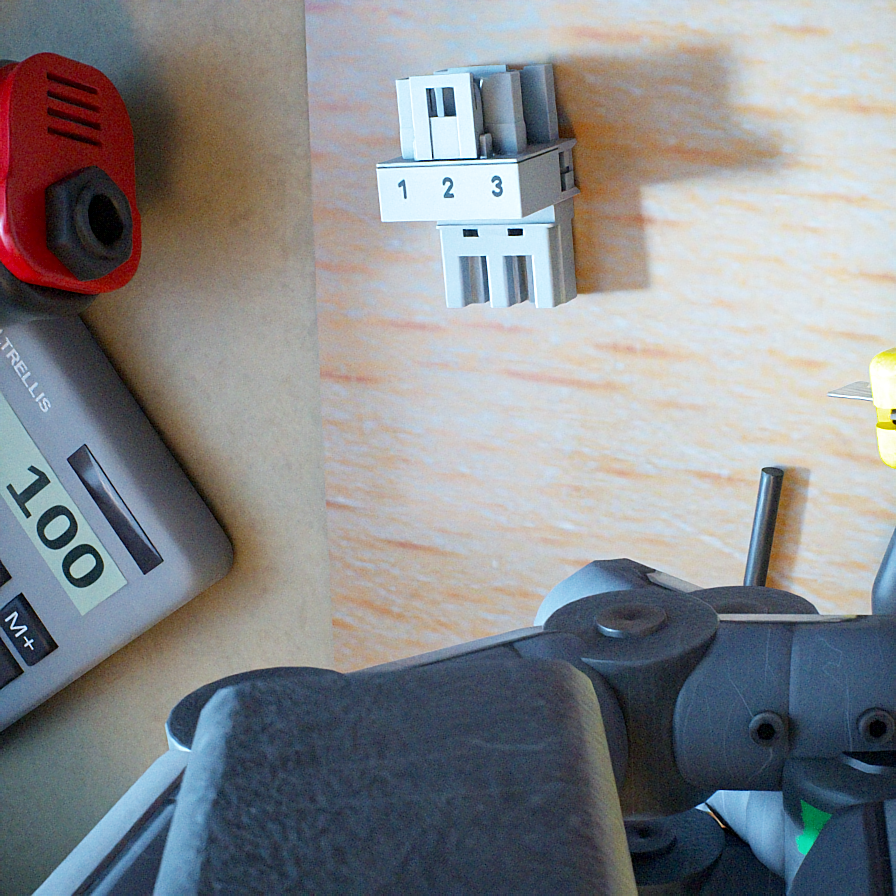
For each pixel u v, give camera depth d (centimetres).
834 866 10.9
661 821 13.7
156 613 41.2
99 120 37.0
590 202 35.2
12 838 48.6
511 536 38.3
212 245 39.7
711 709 12.3
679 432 35.9
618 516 37.0
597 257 35.5
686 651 12.4
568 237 35.2
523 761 5.3
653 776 12.6
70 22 39.6
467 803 5.1
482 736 5.5
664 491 36.4
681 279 34.9
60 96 36.1
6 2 40.3
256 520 41.5
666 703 12.4
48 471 41.3
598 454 36.8
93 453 40.5
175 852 5.0
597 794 5.2
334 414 39.3
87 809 46.9
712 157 33.9
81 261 35.2
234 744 5.6
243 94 38.2
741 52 33.0
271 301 39.5
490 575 38.8
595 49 34.2
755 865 13.1
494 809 5.0
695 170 34.1
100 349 41.7
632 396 36.1
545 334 36.5
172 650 43.8
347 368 38.8
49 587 42.6
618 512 37.0
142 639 44.1
